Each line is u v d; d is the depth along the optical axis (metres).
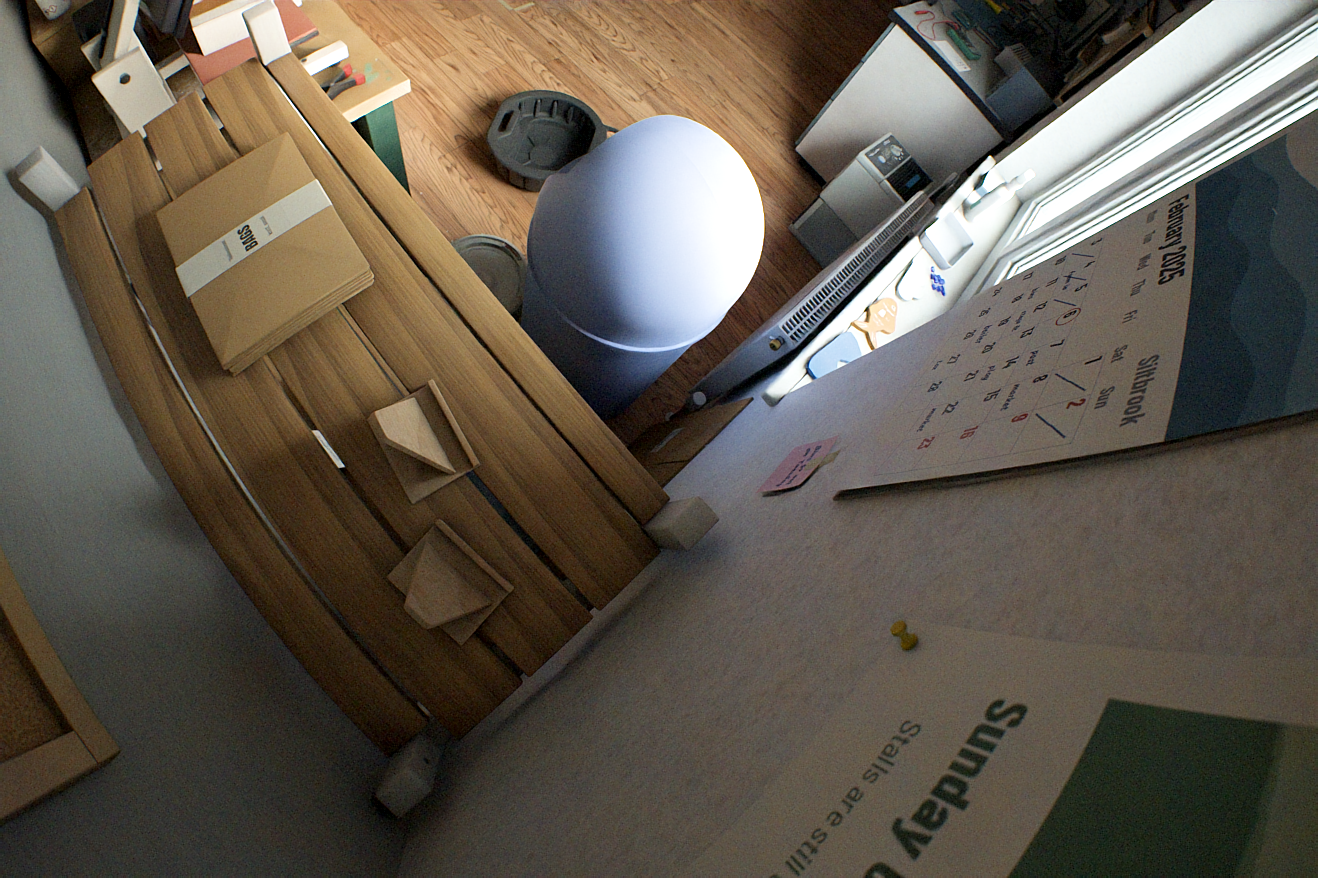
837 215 1.917
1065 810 0.089
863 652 0.218
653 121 0.824
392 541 0.475
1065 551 0.166
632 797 0.239
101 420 0.373
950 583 0.210
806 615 0.284
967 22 1.598
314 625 0.434
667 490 1.026
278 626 0.422
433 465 0.459
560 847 0.233
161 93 0.617
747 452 0.778
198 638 0.327
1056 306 0.323
